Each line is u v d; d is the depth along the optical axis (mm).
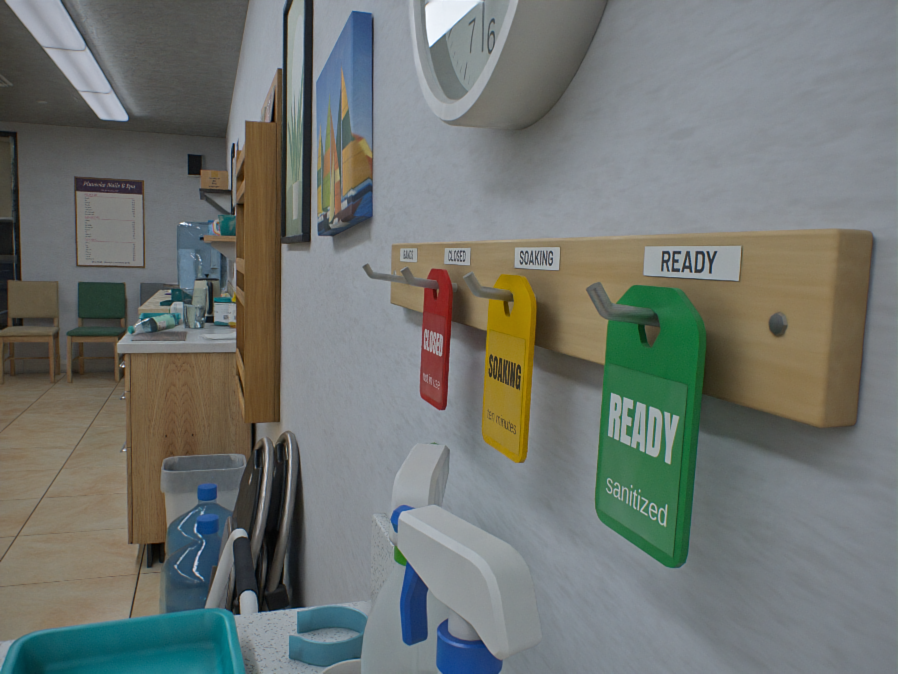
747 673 280
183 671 686
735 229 286
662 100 331
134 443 2931
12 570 2936
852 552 234
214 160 7742
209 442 3018
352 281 1035
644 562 346
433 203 665
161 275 7710
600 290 274
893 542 220
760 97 272
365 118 900
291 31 1706
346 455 1084
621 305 279
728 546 290
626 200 360
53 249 7382
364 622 762
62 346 7503
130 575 2925
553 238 401
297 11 1593
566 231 420
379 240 873
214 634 731
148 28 3965
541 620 453
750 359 255
